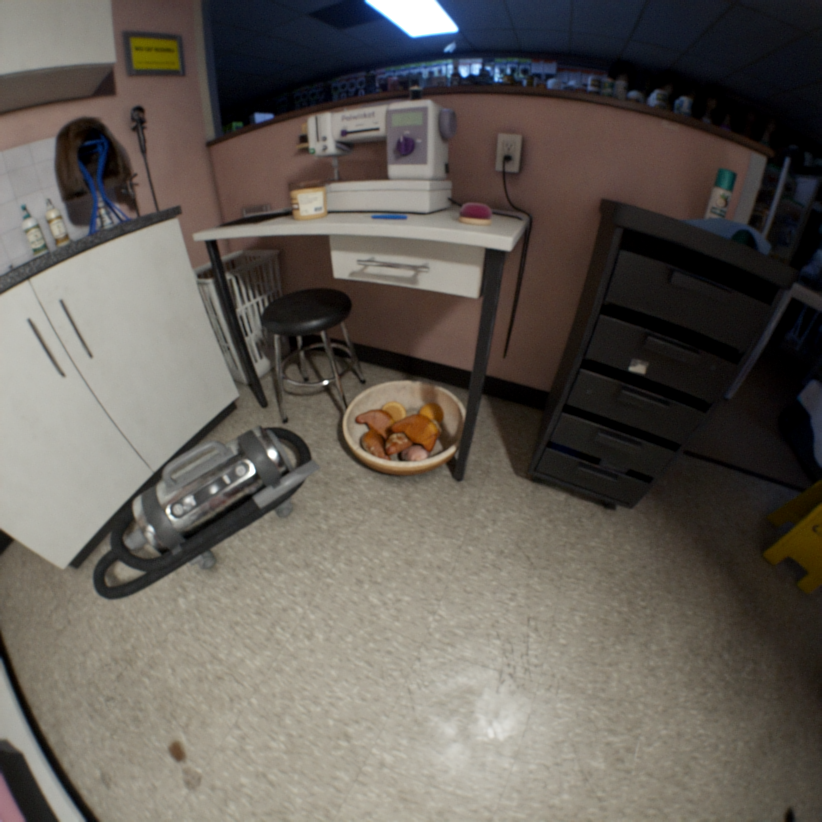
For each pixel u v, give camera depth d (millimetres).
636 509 863
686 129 457
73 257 474
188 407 969
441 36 2160
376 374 1441
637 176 606
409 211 646
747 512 776
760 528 713
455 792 347
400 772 386
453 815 307
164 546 590
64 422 553
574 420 700
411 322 1266
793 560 579
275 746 407
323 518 882
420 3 1506
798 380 1513
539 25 1650
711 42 921
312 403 1284
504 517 882
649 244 660
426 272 574
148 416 820
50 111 392
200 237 745
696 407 555
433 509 911
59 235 598
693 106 1847
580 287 890
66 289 484
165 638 550
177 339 860
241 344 1045
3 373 376
